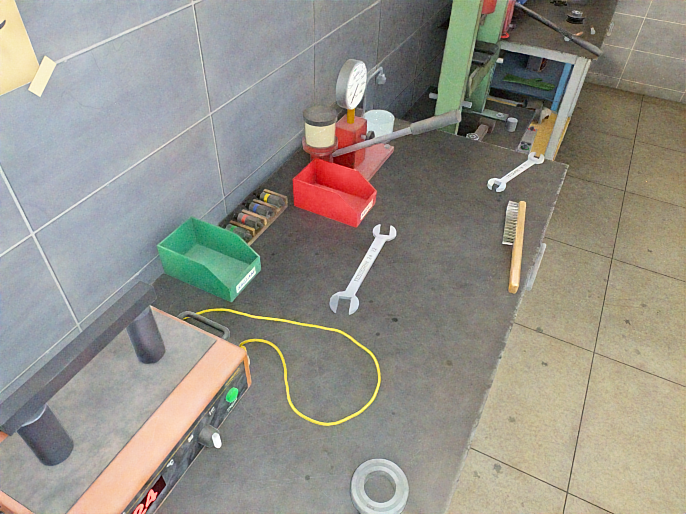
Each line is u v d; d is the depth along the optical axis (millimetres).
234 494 724
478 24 1526
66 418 687
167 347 775
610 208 2688
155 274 1045
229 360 766
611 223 2598
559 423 1788
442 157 1370
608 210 2675
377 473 744
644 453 1718
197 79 964
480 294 1015
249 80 1112
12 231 728
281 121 1289
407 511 715
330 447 778
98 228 868
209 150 1068
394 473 734
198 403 713
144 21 811
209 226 1032
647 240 2511
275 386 851
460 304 995
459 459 771
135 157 890
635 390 1894
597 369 1955
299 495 726
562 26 2170
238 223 1102
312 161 1203
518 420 1791
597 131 3267
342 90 1127
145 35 822
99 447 659
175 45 887
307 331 936
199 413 710
